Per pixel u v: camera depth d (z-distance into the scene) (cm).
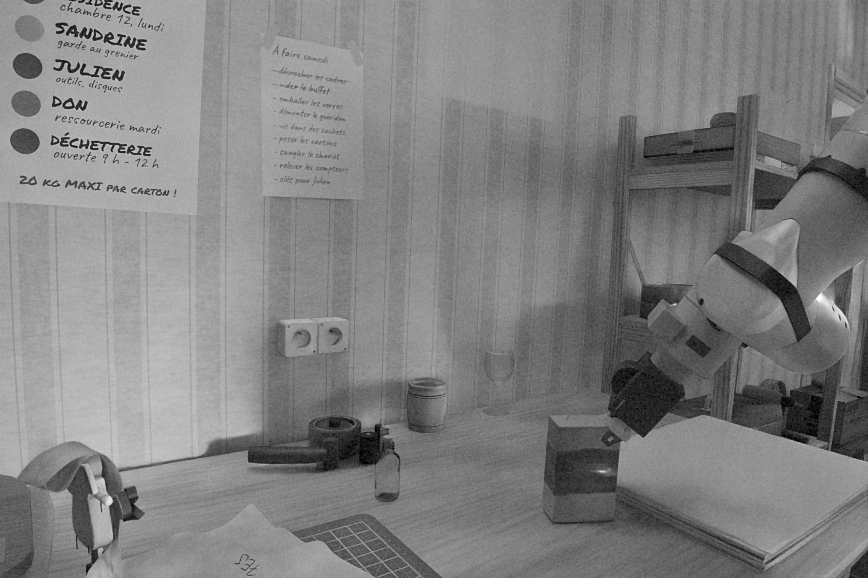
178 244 93.6
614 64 154.4
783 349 59.4
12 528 59.6
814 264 53.1
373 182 114.2
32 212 80.7
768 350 60.4
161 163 90.5
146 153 89.0
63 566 62.9
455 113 124.3
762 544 69.2
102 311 87.8
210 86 93.7
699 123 182.9
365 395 118.6
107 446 90.2
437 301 127.1
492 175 132.5
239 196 98.8
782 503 81.0
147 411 93.4
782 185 153.3
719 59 186.7
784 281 52.8
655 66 165.6
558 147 144.6
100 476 52.8
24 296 81.2
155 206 90.7
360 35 108.8
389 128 115.0
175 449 96.8
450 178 125.5
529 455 105.8
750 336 57.2
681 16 171.2
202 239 95.9
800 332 56.9
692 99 179.1
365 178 113.0
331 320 107.9
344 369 115.0
